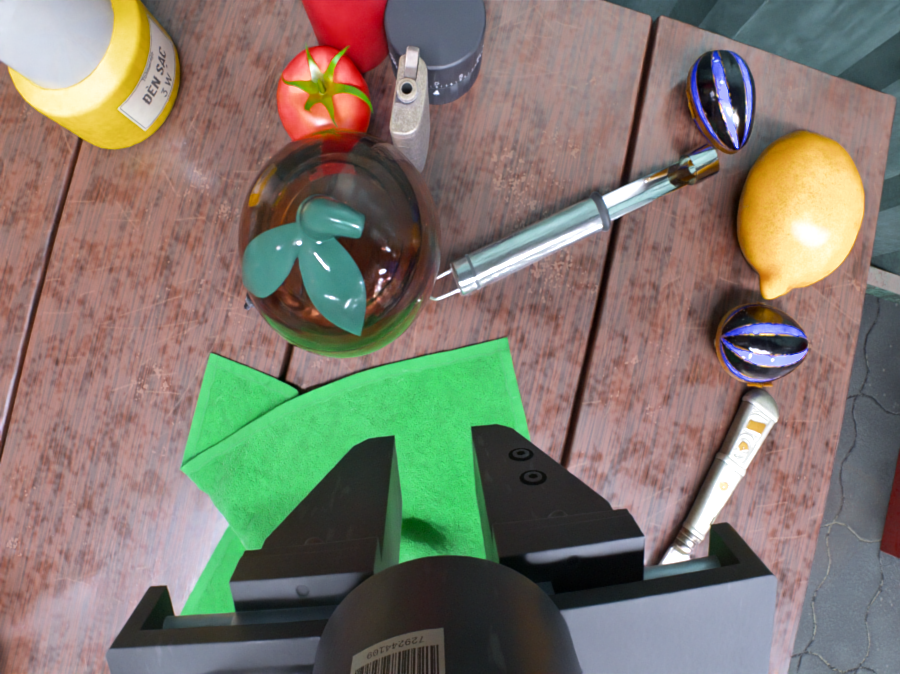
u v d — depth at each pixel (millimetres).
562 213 366
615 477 370
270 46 387
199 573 368
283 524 155
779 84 384
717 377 374
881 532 973
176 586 368
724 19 490
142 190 382
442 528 363
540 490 159
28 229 382
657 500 369
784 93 384
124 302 378
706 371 374
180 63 387
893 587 967
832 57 530
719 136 354
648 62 390
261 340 376
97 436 374
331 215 245
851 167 314
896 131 606
